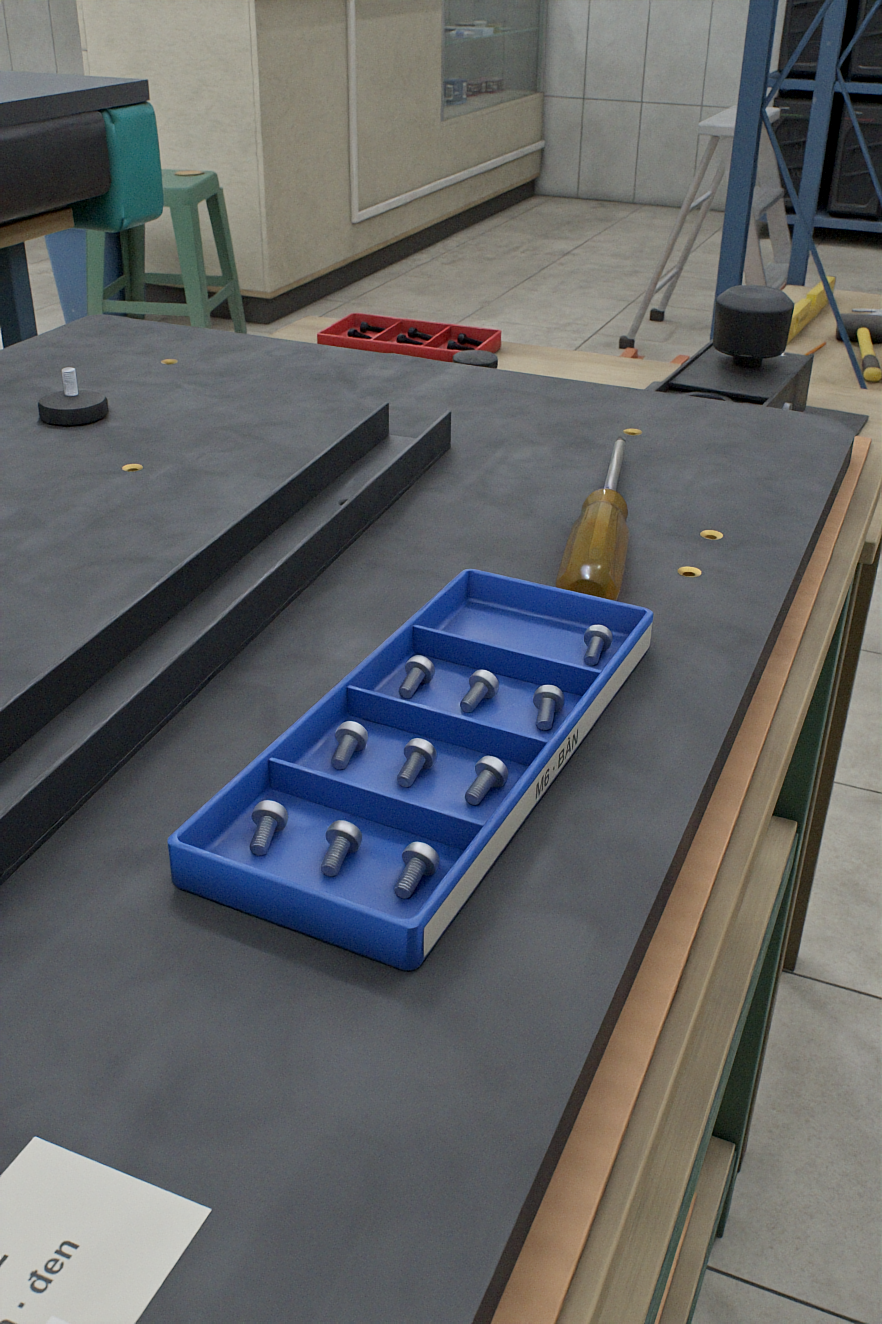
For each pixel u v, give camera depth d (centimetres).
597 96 527.5
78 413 73.7
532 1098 32.0
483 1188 29.7
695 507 64.8
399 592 56.2
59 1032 33.7
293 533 60.7
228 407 77.2
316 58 361.0
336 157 383.6
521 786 40.6
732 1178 109.9
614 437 73.5
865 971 143.7
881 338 266.5
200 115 347.9
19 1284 27.4
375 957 36.0
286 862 39.3
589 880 39.4
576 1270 30.3
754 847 44.5
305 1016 34.3
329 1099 31.9
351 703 46.3
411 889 37.8
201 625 52.7
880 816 168.9
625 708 48.1
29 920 37.5
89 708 47.0
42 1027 33.9
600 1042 34.7
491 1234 28.7
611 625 52.2
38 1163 30.1
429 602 51.5
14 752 44.5
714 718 47.5
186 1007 34.6
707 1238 99.5
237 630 50.8
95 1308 27.0
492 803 42.1
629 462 70.1
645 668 50.7
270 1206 29.2
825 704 85.5
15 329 119.9
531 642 51.6
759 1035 101.2
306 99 360.8
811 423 76.1
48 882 39.0
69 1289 27.3
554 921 37.7
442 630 52.4
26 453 70.2
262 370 83.7
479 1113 31.6
